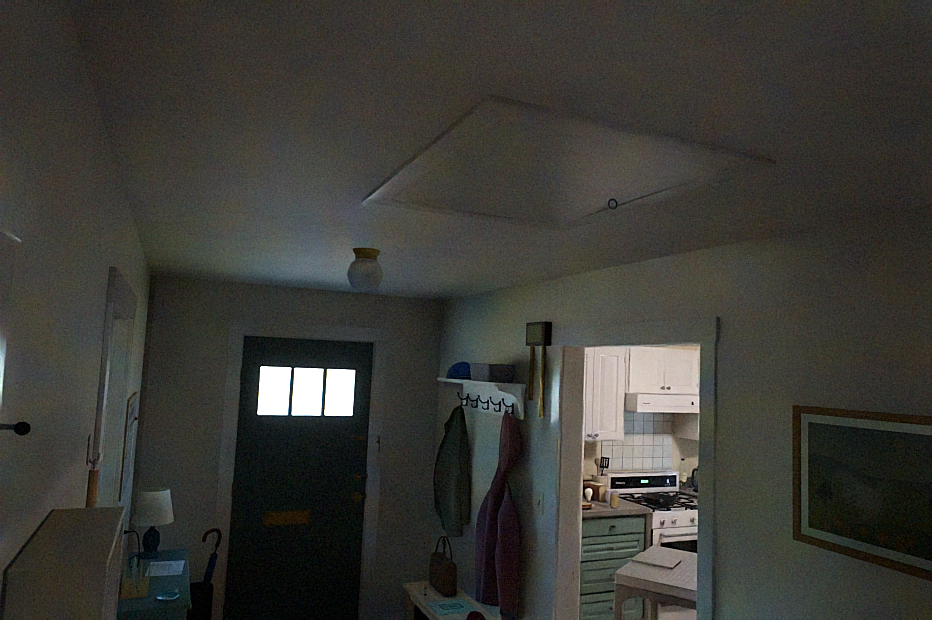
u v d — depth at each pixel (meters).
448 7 0.901
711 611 2.328
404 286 4.187
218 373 4.296
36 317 0.901
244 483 4.323
